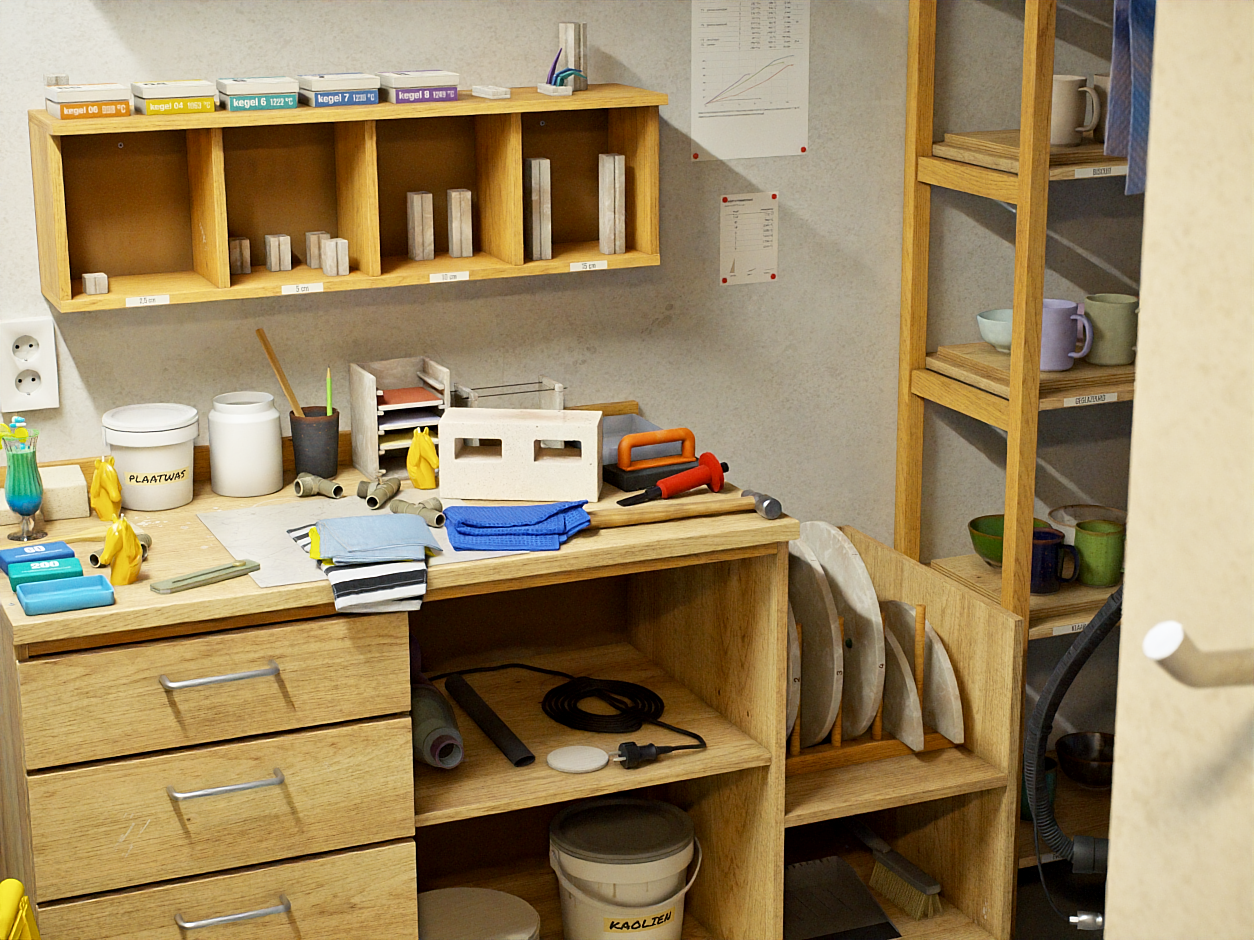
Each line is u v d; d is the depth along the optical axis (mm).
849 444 3819
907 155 3712
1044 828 3337
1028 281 3430
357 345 3422
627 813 3525
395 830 3006
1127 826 833
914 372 3780
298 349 3386
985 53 3742
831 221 3701
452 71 3378
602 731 3332
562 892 3456
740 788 3370
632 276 3580
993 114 3777
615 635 3711
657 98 3306
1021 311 3449
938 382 3711
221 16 3220
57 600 2757
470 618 3597
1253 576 749
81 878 2843
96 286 3107
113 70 3178
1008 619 3377
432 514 3096
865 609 3388
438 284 3451
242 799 2906
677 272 3610
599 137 3493
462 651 3605
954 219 3796
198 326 3316
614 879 3368
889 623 3621
